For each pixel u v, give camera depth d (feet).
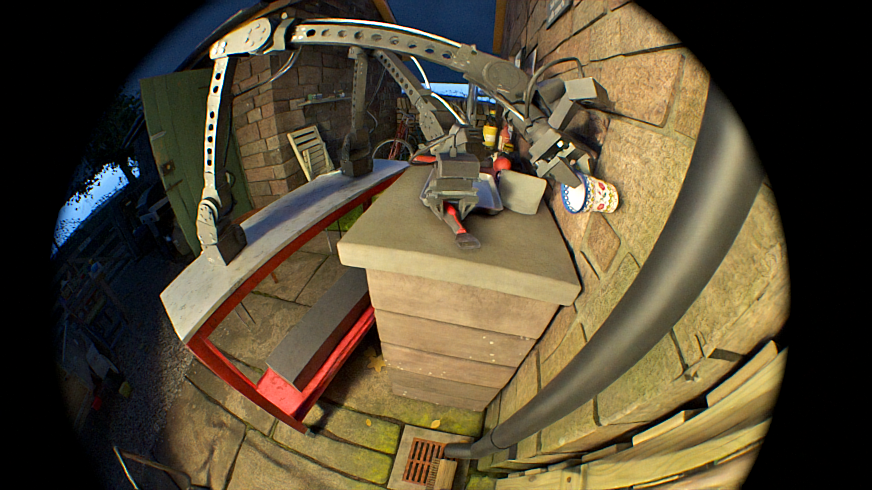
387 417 3.441
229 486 2.170
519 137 4.109
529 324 1.757
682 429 0.461
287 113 4.628
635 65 0.379
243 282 1.476
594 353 0.729
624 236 0.905
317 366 3.083
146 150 4.502
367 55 1.294
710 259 0.252
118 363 2.933
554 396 0.984
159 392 2.909
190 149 3.156
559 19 0.887
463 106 10.970
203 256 1.652
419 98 1.313
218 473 2.255
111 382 2.422
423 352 2.437
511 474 2.298
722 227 0.191
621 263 0.940
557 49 1.269
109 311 4.211
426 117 1.323
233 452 2.608
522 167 3.169
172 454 2.126
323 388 3.046
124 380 2.696
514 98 0.792
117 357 3.010
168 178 2.785
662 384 0.512
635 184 0.743
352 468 2.817
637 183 0.725
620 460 0.798
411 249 1.475
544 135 0.823
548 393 1.046
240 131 4.557
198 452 2.382
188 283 1.394
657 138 0.485
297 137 5.527
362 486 2.634
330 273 5.579
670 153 0.434
